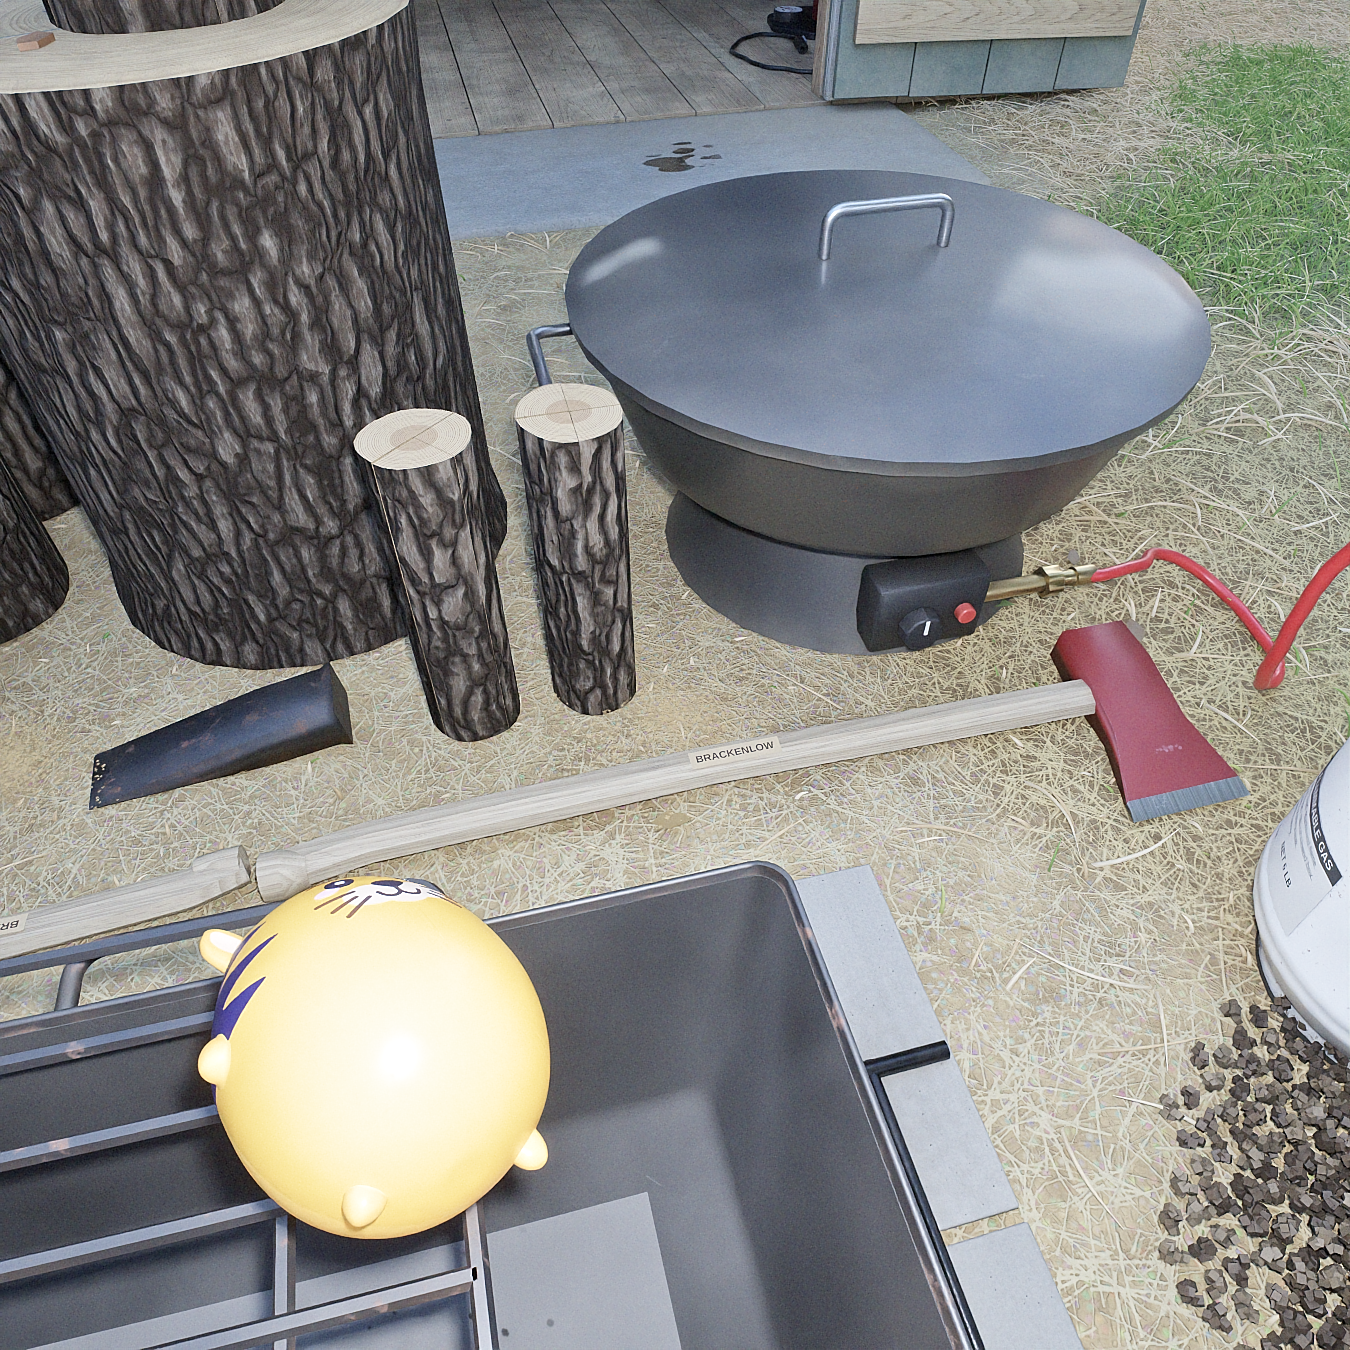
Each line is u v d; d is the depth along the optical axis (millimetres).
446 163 1665
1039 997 626
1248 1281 514
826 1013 359
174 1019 348
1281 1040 606
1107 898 676
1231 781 733
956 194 846
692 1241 413
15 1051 355
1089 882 685
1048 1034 609
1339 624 866
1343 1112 539
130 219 568
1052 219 811
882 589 762
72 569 925
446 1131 248
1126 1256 524
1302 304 1263
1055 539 950
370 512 771
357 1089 242
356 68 593
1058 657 814
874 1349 322
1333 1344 469
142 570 786
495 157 1683
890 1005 615
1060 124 1807
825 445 607
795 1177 376
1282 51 2119
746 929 411
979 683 818
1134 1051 601
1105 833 714
